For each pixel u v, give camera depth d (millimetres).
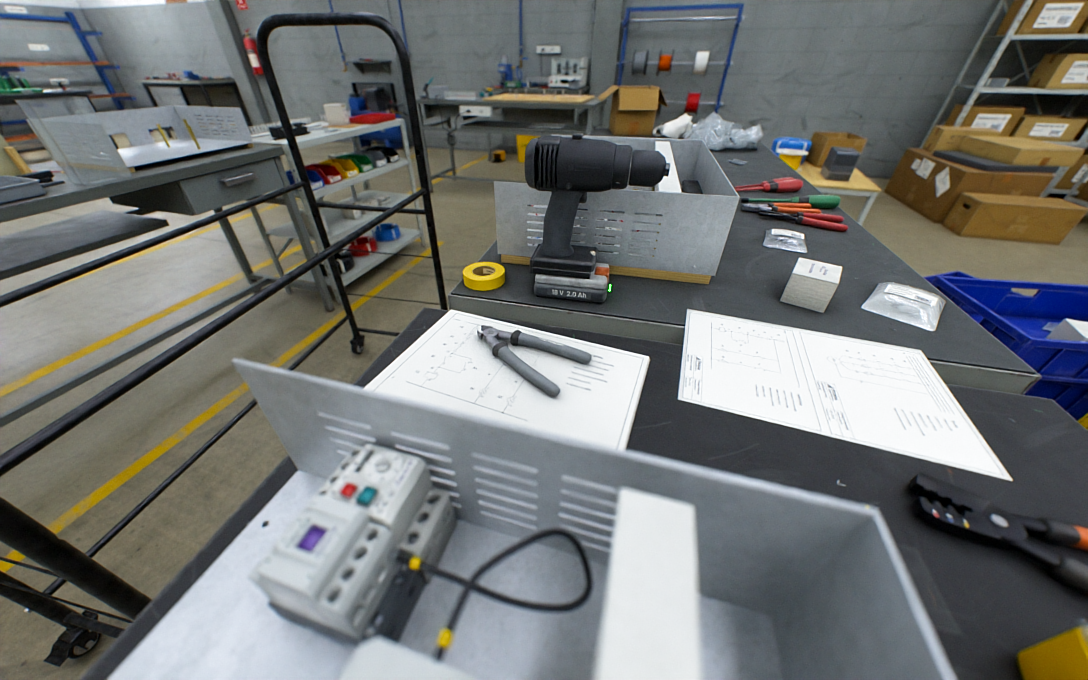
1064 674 220
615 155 496
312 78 6094
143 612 275
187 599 263
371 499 233
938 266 2632
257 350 1902
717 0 4126
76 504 1248
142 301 2287
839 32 3968
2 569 1090
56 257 1265
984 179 3058
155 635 246
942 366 498
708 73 4489
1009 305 1425
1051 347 1102
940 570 294
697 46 4387
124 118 1556
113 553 1125
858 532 185
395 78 5678
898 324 563
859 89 4156
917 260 2709
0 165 1168
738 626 249
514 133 3475
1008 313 1442
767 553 217
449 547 290
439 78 5479
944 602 277
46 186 1178
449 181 4463
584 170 506
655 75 4661
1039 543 310
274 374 260
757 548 217
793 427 408
